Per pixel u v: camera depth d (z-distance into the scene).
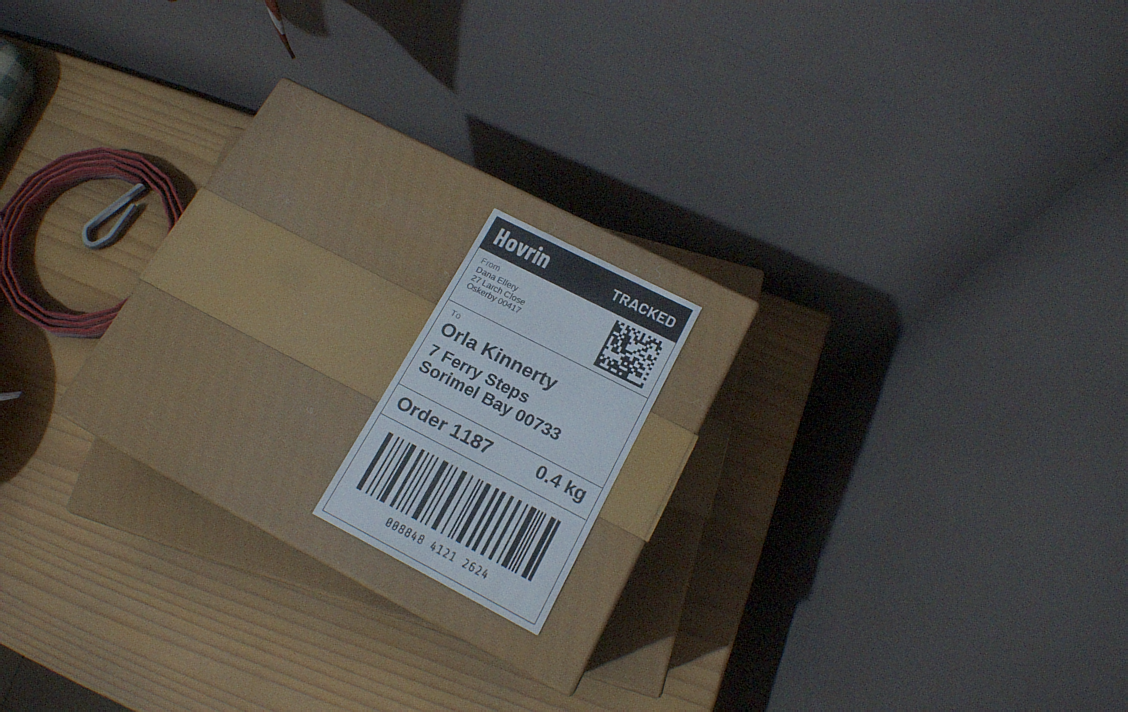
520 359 0.371
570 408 0.366
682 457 0.361
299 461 0.359
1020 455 0.356
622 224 0.592
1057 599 0.288
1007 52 0.336
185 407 0.365
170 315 0.376
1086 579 0.274
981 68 0.349
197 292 0.379
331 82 0.557
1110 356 0.310
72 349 0.554
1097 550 0.274
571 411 0.365
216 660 0.502
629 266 0.385
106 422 0.363
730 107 0.434
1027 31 0.322
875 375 0.613
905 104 0.387
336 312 0.377
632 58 0.426
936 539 0.410
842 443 0.634
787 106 0.418
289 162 0.397
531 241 0.387
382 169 0.397
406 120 0.567
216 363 0.371
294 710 0.495
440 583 0.346
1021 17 0.317
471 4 0.432
